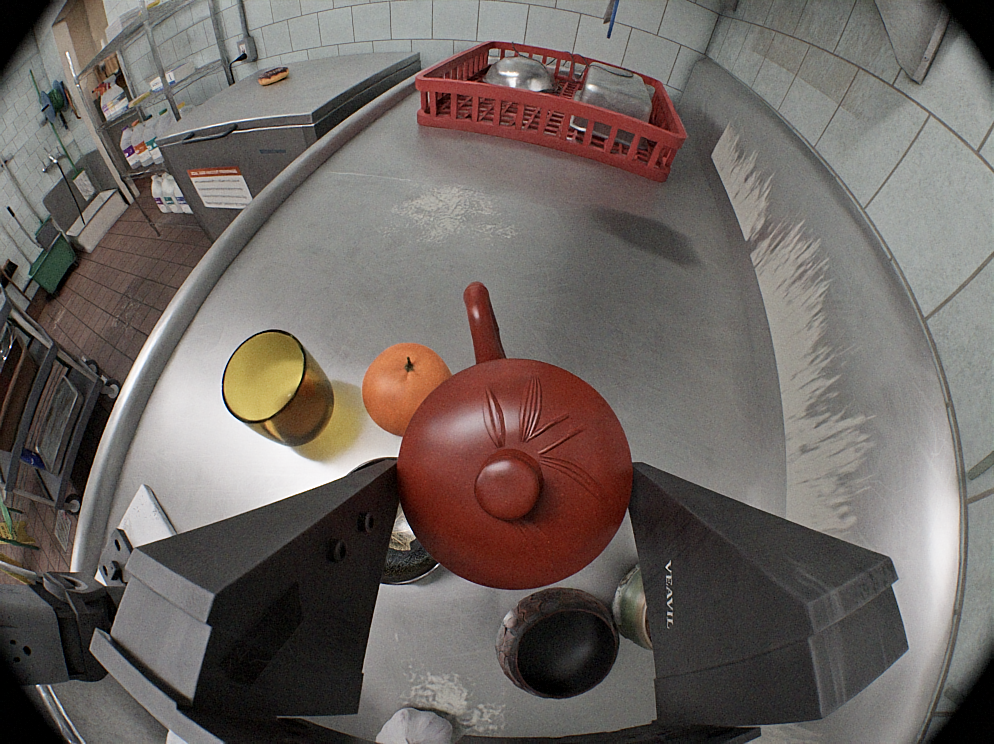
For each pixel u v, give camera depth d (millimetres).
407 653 203
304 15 671
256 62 830
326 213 414
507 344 340
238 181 726
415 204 428
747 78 419
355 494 82
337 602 64
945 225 90
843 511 167
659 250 433
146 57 607
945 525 66
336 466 270
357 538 80
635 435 307
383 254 383
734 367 354
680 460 298
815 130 259
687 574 62
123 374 1081
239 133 576
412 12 694
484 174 476
